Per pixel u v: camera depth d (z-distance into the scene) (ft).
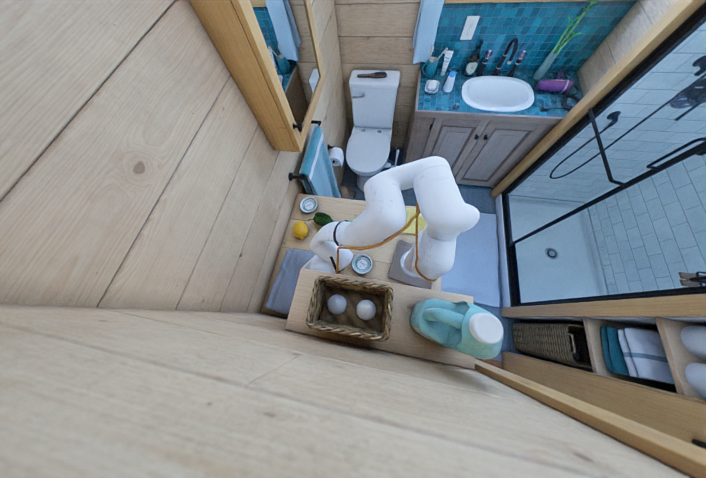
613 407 2.774
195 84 1.667
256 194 2.649
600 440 0.668
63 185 1.061
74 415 0.345
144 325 1.036
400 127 6.896
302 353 1.092
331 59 4.670
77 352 0.585
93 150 1.150
